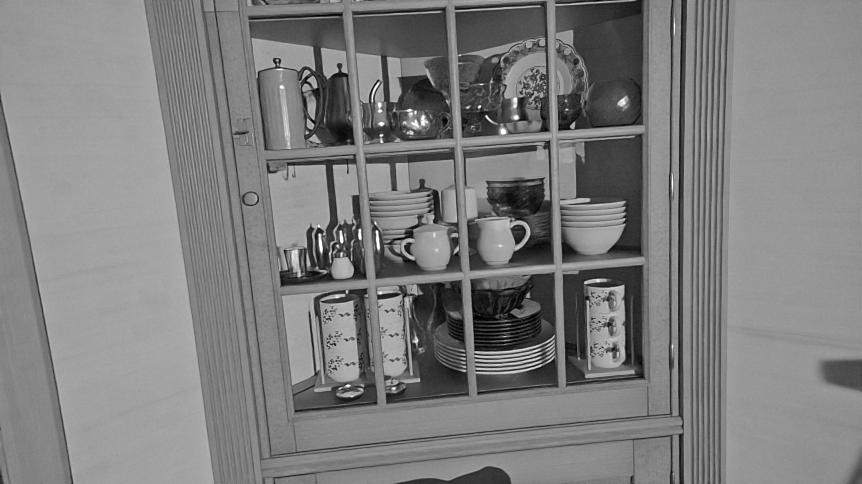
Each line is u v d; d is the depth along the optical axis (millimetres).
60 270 819
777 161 956
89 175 841
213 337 946
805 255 953
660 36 941
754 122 968
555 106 946
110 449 885
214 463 981
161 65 873
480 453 1026
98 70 844
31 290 779
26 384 782
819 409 979
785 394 1008
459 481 1039
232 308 946
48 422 803
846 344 938
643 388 1040
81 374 848
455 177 954
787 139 942
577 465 1054
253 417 974
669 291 1020
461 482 1040
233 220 931
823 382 968
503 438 1022
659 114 961
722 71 950
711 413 1049
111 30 855
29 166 785
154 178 912
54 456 812
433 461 1029
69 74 816
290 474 1001
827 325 950
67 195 821
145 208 904
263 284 952
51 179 805
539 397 1026
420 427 1016
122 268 882
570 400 1032
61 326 824
